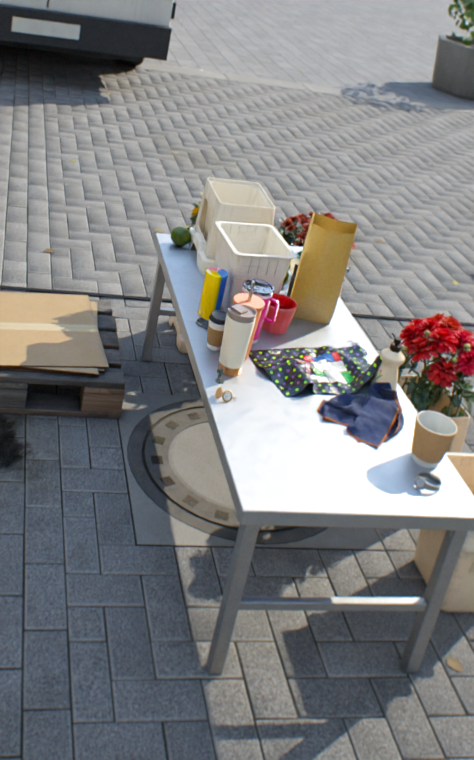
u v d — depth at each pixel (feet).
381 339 12.967
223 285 8.847
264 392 7.854
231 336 7.849
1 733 6.289
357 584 8.244
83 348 10.257
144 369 11.102
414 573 8.510
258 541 8.554
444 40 31.574
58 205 15.670
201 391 7.842
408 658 7.344
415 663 7.349
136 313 12.428
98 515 8.512
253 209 9.785
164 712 6.654
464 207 19.597
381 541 8.877
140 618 7.443
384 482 6.929
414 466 7.197
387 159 22.210
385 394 8.034
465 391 9.246
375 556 8.635
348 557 8.559
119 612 7.464
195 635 7.376
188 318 8.904
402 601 7.113
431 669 7.469
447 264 16.215
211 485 9.221
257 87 27.413
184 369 11.262
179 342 11.651
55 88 23.205
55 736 6.326
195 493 9.068
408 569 8.548
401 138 24.482
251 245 9.619
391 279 15.116
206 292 8.869
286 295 9.797
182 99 24.370
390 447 7.391
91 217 15.404
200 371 8.000
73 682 6.762
